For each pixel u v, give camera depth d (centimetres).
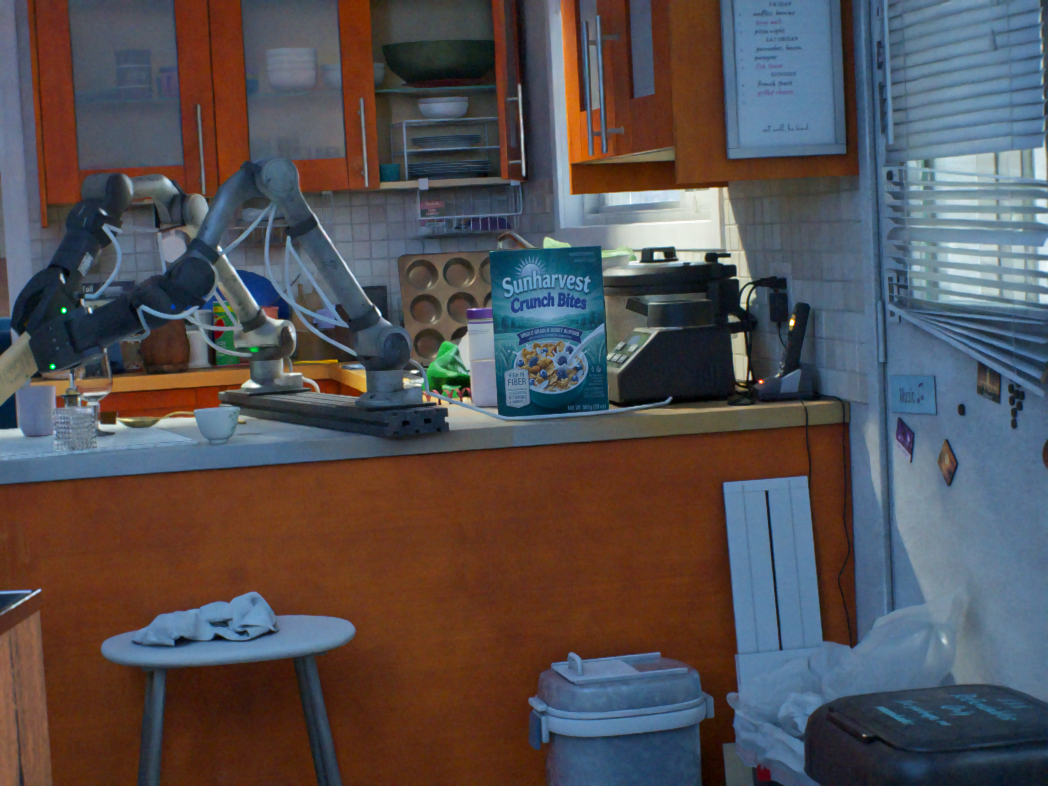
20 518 361.3
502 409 392.0
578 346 390.6
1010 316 317.1
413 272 537.1
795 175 372.3
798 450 389.9
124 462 363.4
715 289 425.1
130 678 366.9
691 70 367.1
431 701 378.4
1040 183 303.3
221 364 604.9
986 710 280.6
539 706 364.2
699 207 490.0
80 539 363.7
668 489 385.1
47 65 599.8
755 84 368.7
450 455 376.3
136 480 365.0
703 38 367.2
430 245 658.7
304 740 374.0
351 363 585.3
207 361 604.0
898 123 352.7
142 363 600.9
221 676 370.2
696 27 366.8
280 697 372.6
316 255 371.4
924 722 276.3
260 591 370.7
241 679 371.0
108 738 366.8
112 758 367.1
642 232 512.1
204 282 359.4
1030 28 303.5
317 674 346.7
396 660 376.6
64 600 363.7
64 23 600.0
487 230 647.7
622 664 373.1
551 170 604.4
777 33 369.0
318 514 372.0
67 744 365.4
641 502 384.2
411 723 377.9
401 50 630.1
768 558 386.9
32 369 373.1
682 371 402.4
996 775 263.2
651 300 424.7
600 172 442.5
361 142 619.8
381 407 372.9
